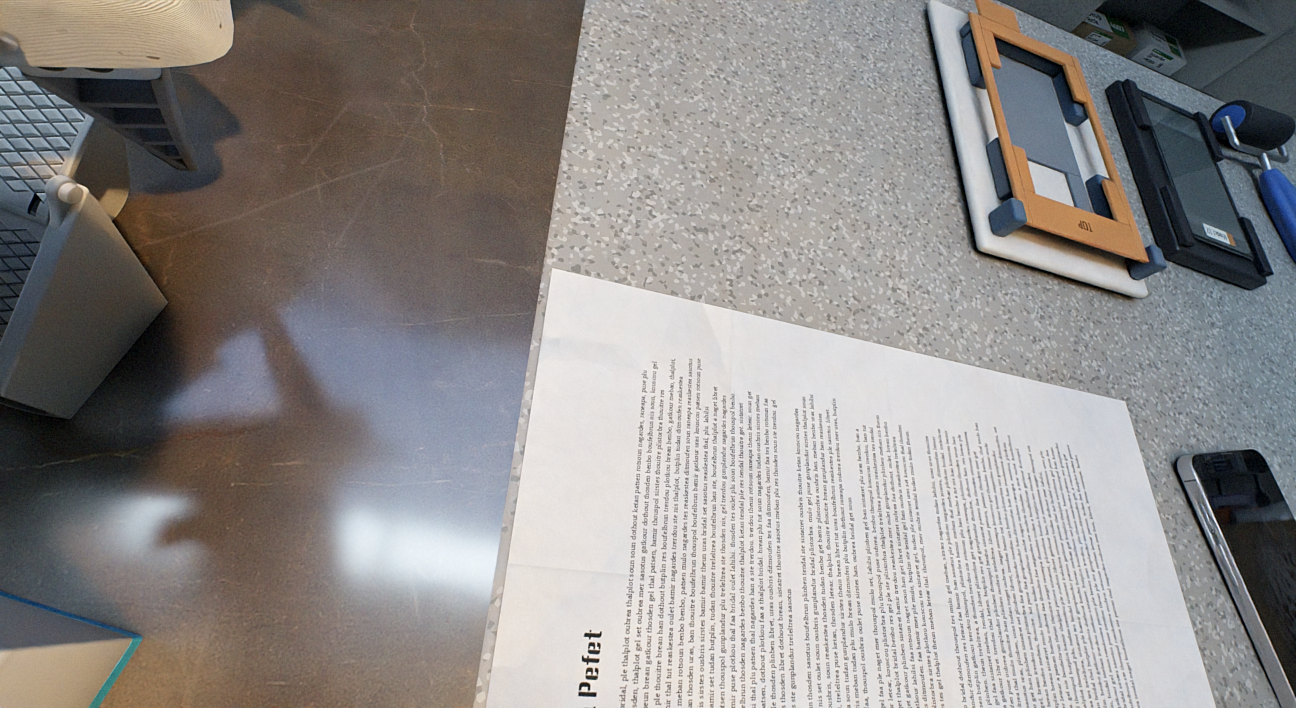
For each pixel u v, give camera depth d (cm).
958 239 34.8
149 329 19.1
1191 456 32.7
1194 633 29.1
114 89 11.9
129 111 13.2
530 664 19.1
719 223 29.1
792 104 34.6
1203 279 42.2
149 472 17.7
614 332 24.8
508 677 18.7
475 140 26.1
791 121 33.9
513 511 20.8
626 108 30.1
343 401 20.2
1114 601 28.1
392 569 18.8
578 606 20.2
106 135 18.3
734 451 24.5
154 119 13.4
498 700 18.4
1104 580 28.4
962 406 29.7
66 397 16.9
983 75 38.8
